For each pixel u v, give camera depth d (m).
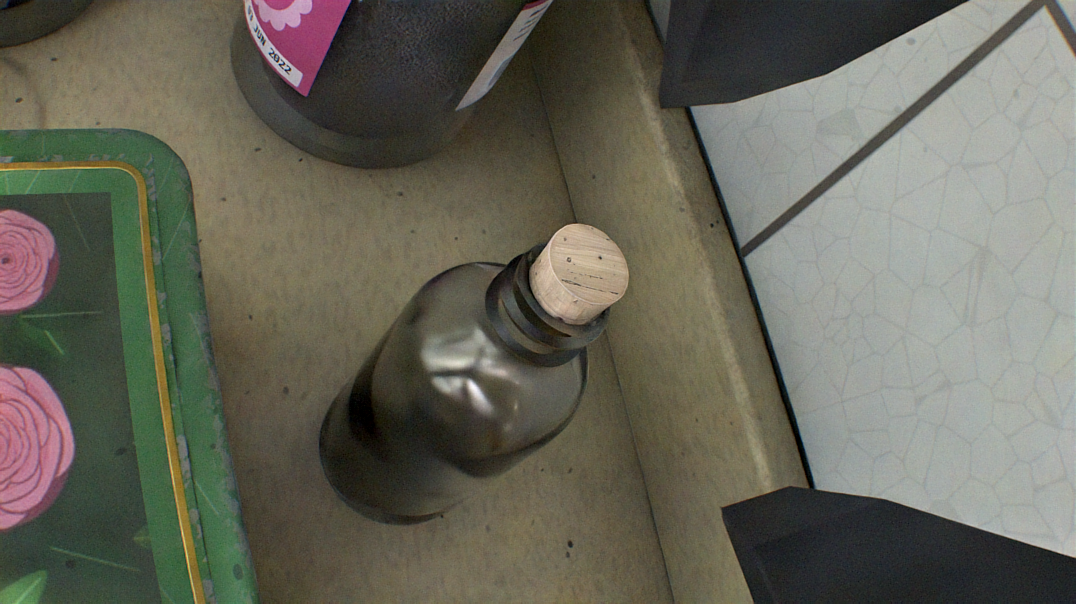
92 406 0.138
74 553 0.126
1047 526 0.161
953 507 0.183
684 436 0.246
